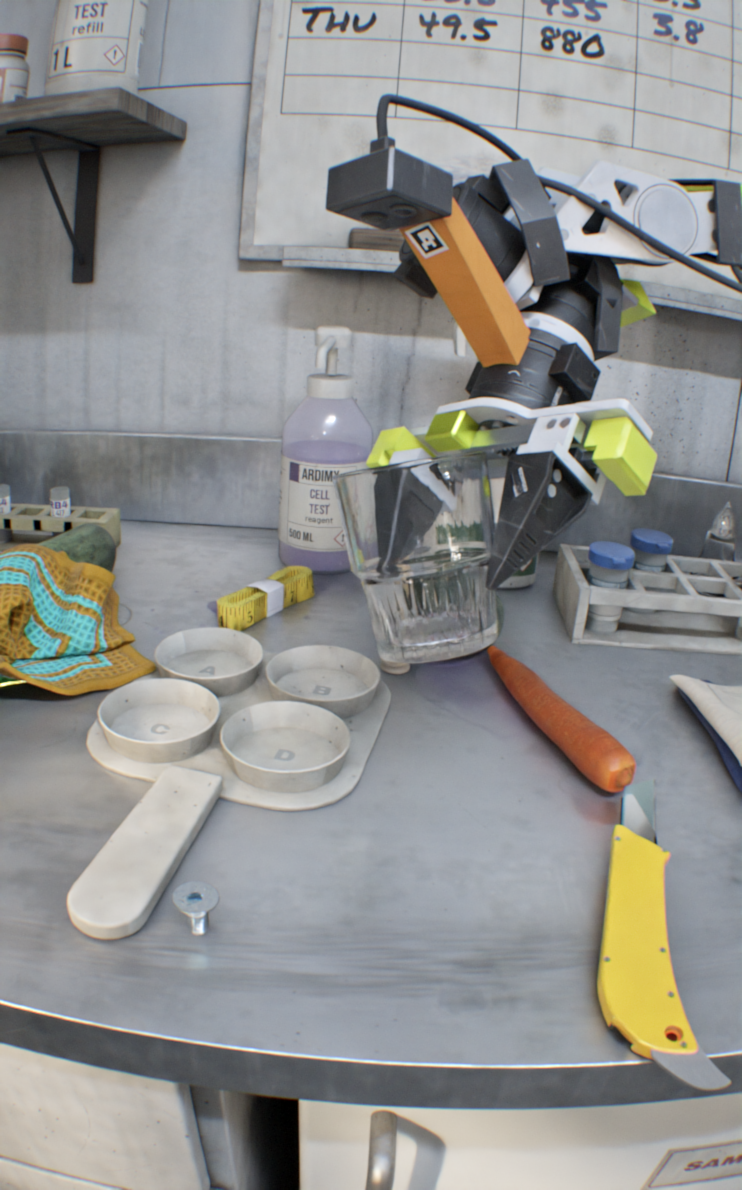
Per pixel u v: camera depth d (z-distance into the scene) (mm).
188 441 789
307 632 619
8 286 739
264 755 461
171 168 694
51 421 797
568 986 323
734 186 400
